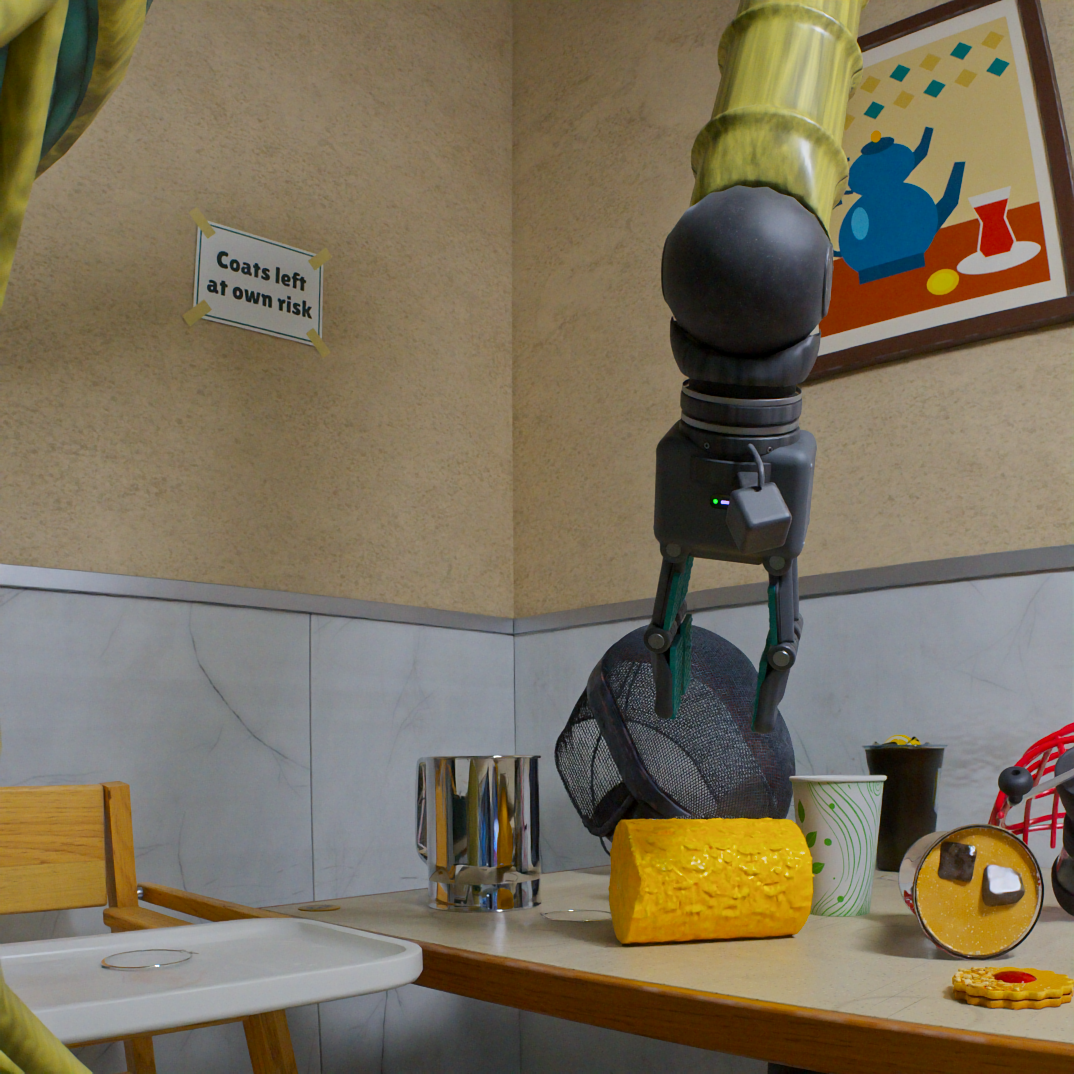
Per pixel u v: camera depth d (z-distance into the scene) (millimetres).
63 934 1109
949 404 1135
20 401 1054
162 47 1144
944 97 1084
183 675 1229
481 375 1603
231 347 1262
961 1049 424
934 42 1083
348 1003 1416
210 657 1257
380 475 1455
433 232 1519
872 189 1166
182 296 1203
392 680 1478
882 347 1167
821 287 437
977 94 1054
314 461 1369
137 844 1182
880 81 1142
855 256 1191
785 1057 488
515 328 1649
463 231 1567
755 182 449
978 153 1063
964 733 1142
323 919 799
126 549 1166
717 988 539
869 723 1229
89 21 195
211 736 1259
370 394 1438
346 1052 1412
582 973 588
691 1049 1427
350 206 1396
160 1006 483
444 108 1528
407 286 1484
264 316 1295
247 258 1269
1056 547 1048
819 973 569
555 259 1580
